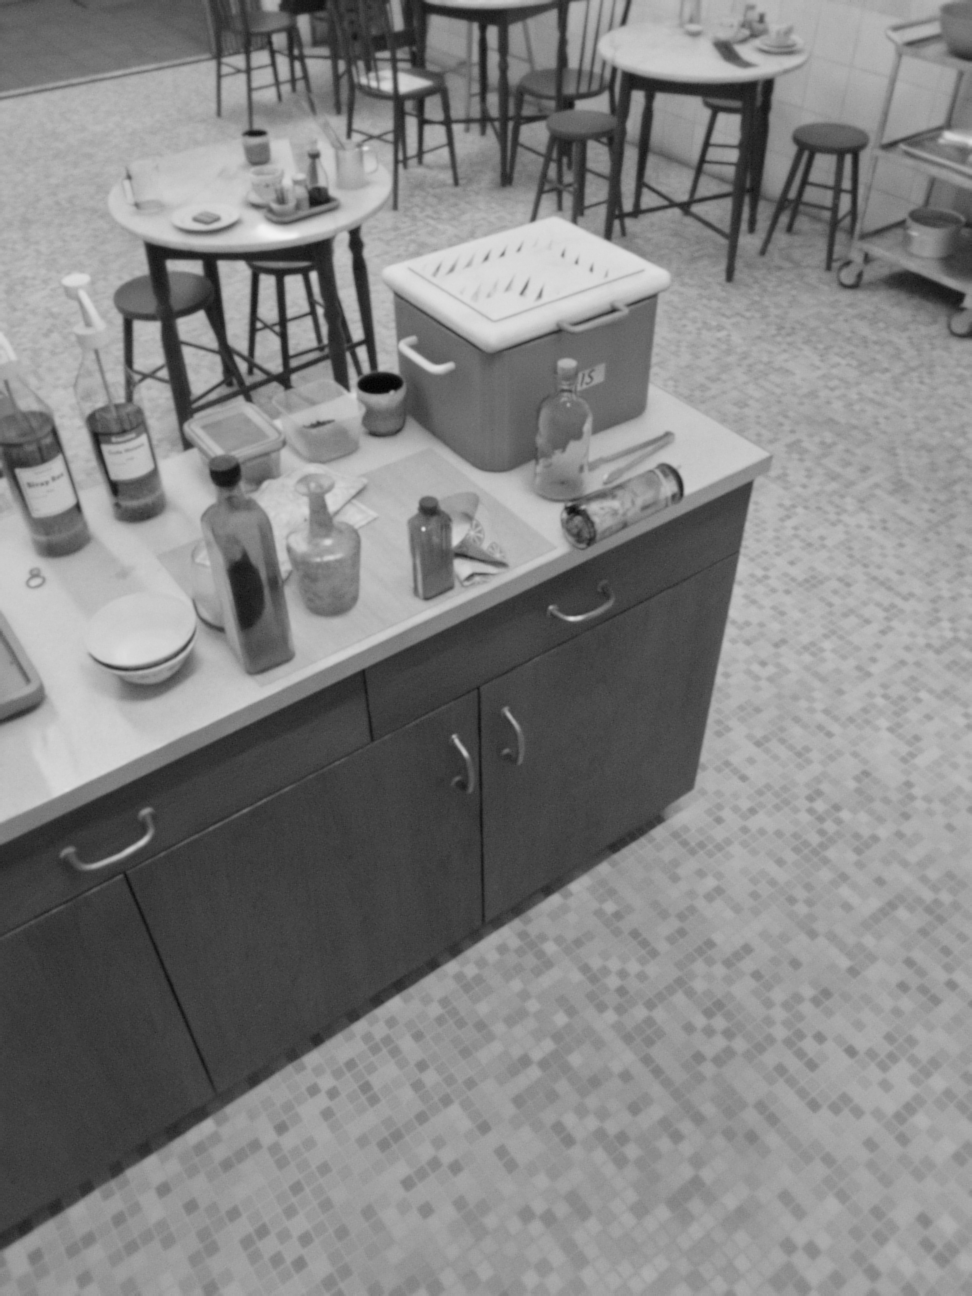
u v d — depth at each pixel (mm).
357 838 1573
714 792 2299
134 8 7398
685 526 1630
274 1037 1750
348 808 1518
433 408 1647
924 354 3704
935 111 3962
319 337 3703
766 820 2243
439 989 1967
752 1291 1602
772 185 4702
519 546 1474
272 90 5991
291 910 1575
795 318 3910
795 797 2287
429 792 1619
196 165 3006
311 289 3543
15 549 1482
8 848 1181
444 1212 1687
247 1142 1768
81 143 5373
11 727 1236
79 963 1359
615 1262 1632
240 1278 1621
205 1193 1711
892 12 3942
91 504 1558
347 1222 1677
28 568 1451
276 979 1656
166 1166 1742
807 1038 1892
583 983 1973
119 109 5767
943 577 2820
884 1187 1708
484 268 1586
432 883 1777
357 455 1647
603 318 1494
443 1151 1755
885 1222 1670
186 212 2708
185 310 3024
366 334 3403
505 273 1573
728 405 3467
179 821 1322
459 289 1535
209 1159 1749
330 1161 1745
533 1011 1934
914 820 2239
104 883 1306
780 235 4460
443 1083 1838
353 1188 1714
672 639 1799
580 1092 1825
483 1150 1756
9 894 1220
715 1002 1943
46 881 1244
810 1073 1845
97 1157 1635
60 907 1282
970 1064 1854
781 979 1976
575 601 1567
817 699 2499
